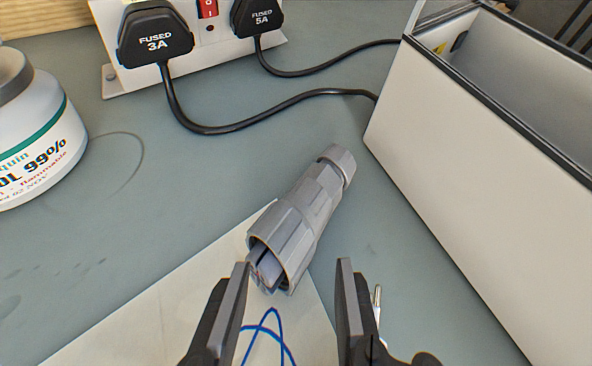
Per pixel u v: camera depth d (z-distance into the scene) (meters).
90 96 0.229
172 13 0.201
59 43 0.270
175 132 0.216
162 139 0.210
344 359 0.093
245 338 0.135
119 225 0.163
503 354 0.147
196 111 0.235
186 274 0.150
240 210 0.180
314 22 0.386
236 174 0.199
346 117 0.259
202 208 0.178
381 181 0.214
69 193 0.171
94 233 0.158
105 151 0.195
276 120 0.242
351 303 0.105
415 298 0.160
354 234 0.181
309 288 0.155
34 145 0.151
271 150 0.219
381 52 0.356
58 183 0.175
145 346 0.128
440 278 0.170
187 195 0.182
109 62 0.262
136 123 0.217
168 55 0.212
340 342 0.102
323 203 0.167
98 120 0.213
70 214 0.163
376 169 0.221
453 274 0.173
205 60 0.267
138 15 0.187
